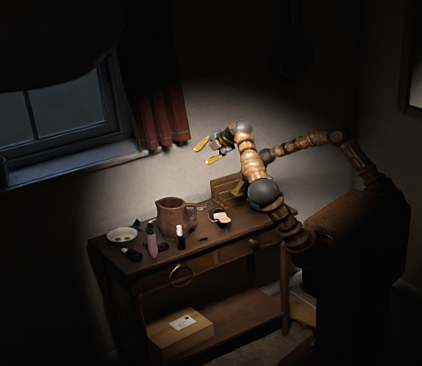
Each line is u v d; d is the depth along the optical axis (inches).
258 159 84.56
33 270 109.31
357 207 94.30
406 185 129.68
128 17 95.12
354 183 142.18
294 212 114.73
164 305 128.37
